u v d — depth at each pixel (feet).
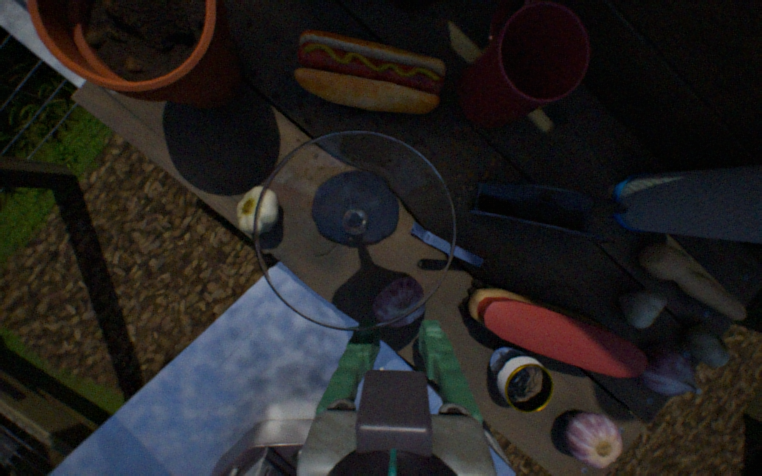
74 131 3.507
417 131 1.099
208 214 3.713
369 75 0.939
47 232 3.559
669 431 4.569
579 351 0.986
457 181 1.127
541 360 1.214
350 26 1.050
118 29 0.761
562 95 0.807
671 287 1.246
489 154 1.131
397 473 0.359
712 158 1.070
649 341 1.254
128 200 3.608
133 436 1.433
